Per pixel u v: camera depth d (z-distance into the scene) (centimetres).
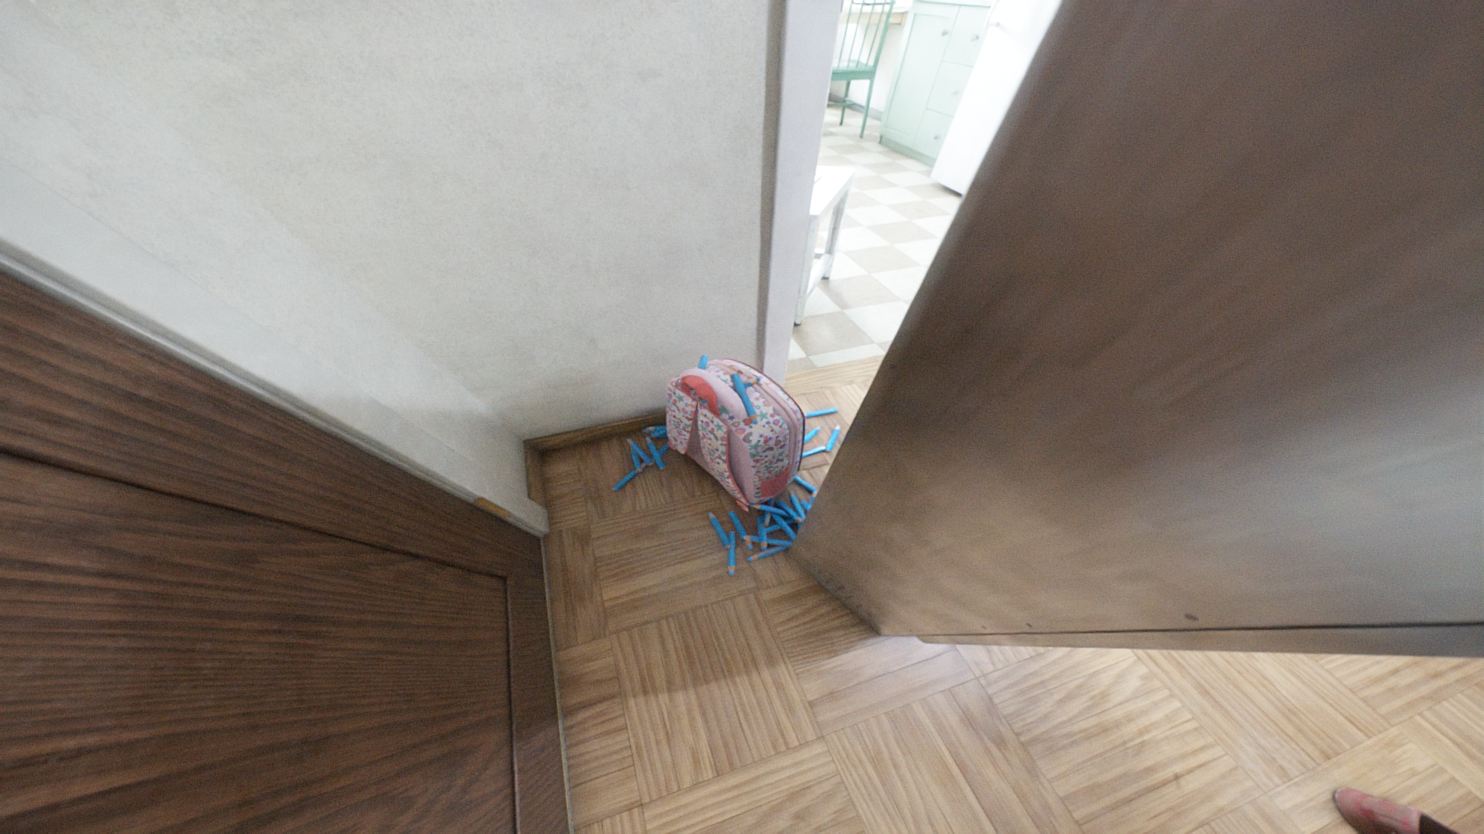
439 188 51.1
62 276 27.1
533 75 44.4
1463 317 10.7
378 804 35.2
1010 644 42.4
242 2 35.1
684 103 50.5
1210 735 69.0
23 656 20.8
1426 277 10.7
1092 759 66.9
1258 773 65.7
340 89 41.3
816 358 134.9
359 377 53.1
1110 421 19.2
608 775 65.6
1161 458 18.7
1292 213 11.5
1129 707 71.6
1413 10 8.7
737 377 67.5
